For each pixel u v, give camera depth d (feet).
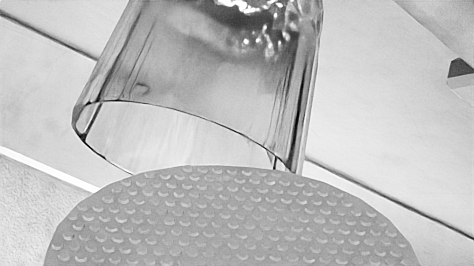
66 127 1.688
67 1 1.573
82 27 1.647
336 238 0.828
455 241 2.010
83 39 1.690
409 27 1.348
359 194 1.928
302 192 0.886
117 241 0.803
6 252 1.735
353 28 1.395
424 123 1.611
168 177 0.888
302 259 0.803
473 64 1.163
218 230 0.828
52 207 1.791
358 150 1.793
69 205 1.806
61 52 1.713
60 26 1.667
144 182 0.876
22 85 1.668
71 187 1.815
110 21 1.596
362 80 1.534
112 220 0.828
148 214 0.839
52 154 1.666
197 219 0.839
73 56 1.722
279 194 0.881
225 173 0.903
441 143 1.663
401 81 1.500
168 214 0.842
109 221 0.827
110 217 0.831
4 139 1.634
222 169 0.907
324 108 1.669
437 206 1.936
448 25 1.100
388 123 1.651
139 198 0.854
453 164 1.728
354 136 1.740
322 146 1.824
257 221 0.843
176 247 0.800
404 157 1.762
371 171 1.867
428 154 1.720
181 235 0.818
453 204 1.902
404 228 1.959
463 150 1.663
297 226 0.838
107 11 1.566
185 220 0.833
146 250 0.794
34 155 1.651
